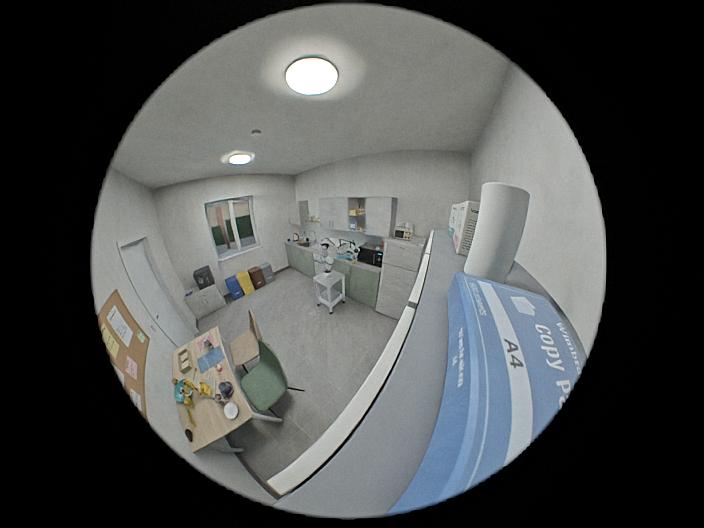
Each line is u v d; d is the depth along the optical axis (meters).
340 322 2.203
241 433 0.424
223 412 0.338
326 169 2.616
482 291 0.126
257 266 3.150
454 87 0.264
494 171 0.539
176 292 1.214
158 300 0.692
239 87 0.246
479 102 0.273
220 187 1.858
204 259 1.946
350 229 2.505
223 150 0.954
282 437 0.552
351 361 1.541
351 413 0.074
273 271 3.611
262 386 0.801
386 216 1.957
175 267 1.380
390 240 1.785
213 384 0.490
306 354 1.605
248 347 1.163
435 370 0.094
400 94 0.504
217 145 0.790
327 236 3.334
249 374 0.868
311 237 3.747
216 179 1.718
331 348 1.728
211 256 2.079
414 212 1.949
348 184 2.462
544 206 0.149
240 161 1.357
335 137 1.340
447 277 0.256
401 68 0.259
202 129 0.425
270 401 0.686
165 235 1.102
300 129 1.047
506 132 0.244
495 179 0.545
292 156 1.867
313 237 3.691
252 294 2.747
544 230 0.164
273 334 1.850
